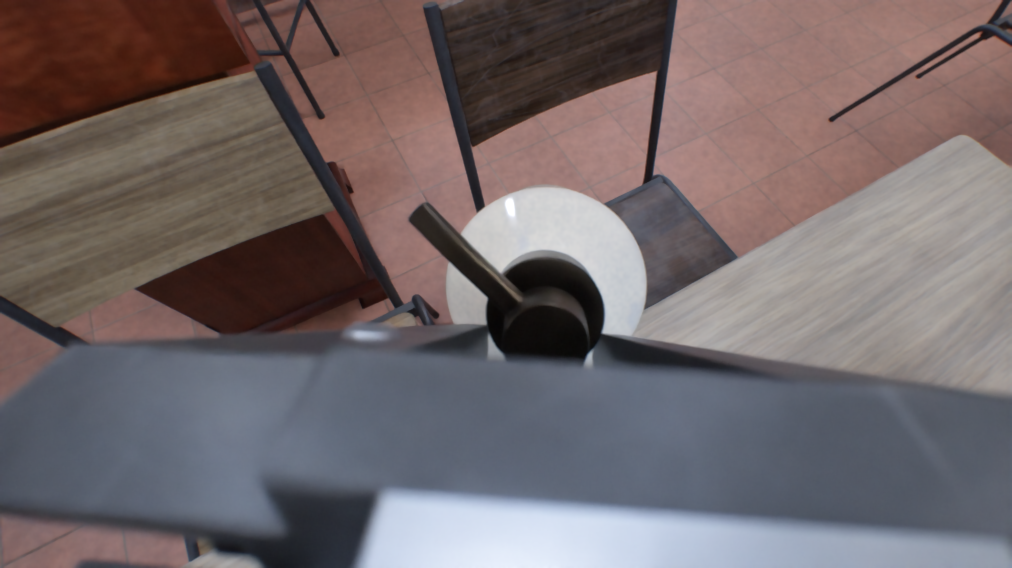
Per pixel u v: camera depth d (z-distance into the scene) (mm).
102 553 968
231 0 1727
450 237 91
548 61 612
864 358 417
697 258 792
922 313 438
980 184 510
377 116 1545
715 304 439
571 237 128
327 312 1223
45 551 967
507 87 604
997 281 455
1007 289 451
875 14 1841
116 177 449
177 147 457
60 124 537
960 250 471
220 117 455
